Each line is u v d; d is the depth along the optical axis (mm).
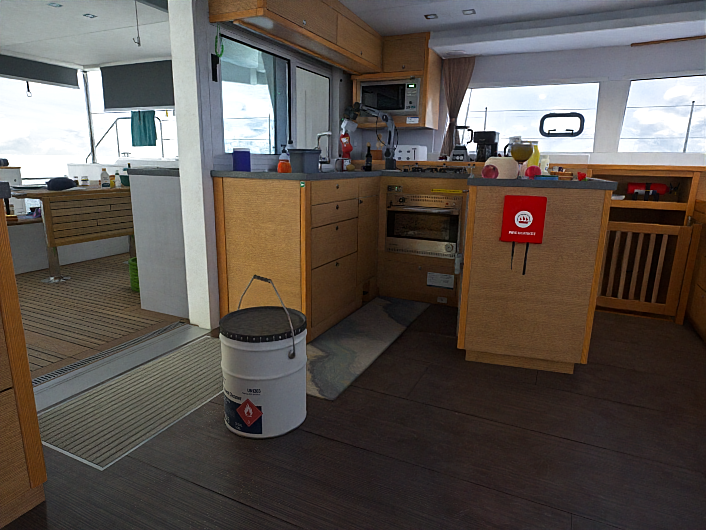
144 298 3001
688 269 2842
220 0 2334
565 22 3042
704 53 3044
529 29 3102
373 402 1909
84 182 3992
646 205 3085
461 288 2289
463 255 2250
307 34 2617
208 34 2385
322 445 1615
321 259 2540
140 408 1830
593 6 2848
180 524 1255
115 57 5197
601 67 3375
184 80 2382
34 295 3275
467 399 1948
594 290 2052
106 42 4520
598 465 1535
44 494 1329
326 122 3921
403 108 3622
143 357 2287
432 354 2398
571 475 1483
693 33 2964
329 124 3799
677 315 2918
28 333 2576
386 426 1738
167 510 1304
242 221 2513
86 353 2330
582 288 2065
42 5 3440
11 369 1181
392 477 1458
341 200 2729
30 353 2317
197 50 2340
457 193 2989
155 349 2385
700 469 1525
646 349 2518
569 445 1642
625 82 3328
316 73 3520
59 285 3540
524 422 1783
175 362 2247
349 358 2315
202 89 2394
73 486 1391
